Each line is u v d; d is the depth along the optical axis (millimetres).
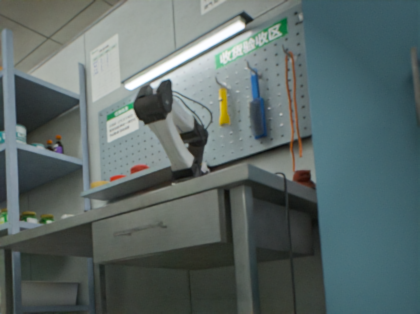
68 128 2412
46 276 2544
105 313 2086
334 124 979
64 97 2237
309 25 1021
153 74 1892
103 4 3085
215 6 1741
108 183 1934
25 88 2133
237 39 1638
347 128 960
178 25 1874
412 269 870
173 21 1896
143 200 1164
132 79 1950
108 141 2137
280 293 1537
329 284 983
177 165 1343
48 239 1582
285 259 1525
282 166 1537
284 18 1508
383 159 909
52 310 2039
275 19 1532
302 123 1460
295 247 1255
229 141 1658
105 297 2094
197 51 1739
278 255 1296
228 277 1686
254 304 978
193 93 1779
